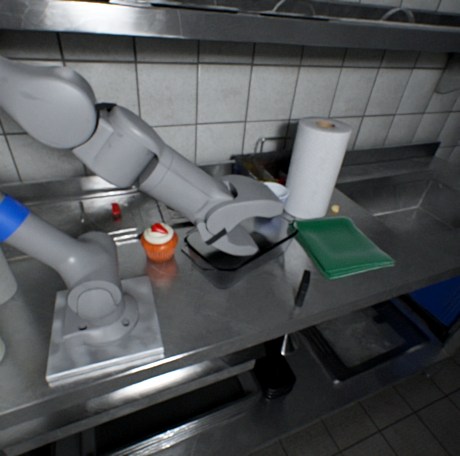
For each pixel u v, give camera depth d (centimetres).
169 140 83.8
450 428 124.8
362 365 122.9
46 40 62.1
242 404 92.0
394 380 118.7
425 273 65.8
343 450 115.4
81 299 38.0
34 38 61.2
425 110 115.6
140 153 32.6
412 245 73.9
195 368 50.3
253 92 85.3
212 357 49.9
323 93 94.0
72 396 41.6
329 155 69.8
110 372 43.3
